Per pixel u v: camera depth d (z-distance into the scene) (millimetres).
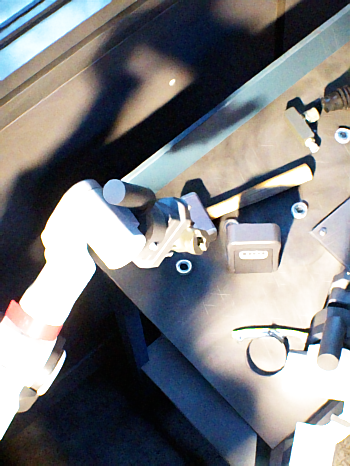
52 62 1764
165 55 2002
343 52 2153
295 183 2001
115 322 2743
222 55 2164
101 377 2814
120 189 1419
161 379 2543
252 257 1893
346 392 1571
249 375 1860
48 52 1732
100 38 1792
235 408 1834
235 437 2469
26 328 1527
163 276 1953
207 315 1914
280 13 2208
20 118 1807
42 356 1537
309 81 2125
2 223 2020
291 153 2053
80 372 2746
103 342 2721
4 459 2727
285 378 1577
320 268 1943
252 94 2017
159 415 2760
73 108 1906
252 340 1861
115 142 2109
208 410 2502
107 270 1964
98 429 2751
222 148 2066
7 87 1721
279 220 1991
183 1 1907
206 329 1902
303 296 1920
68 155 2014
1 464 2722
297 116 2060
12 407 1518
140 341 2421
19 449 2737
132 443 2730
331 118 2084
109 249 1417
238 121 2061
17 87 1745
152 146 2236
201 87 2201
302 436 1562
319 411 2262
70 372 2695
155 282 1948
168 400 2777
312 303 1913
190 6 1937
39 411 2739
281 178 1998
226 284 1939
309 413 1823
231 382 1856
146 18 1858
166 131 2232
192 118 2275
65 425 2760
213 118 1972
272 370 1861
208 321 1909
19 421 2688
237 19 2099
